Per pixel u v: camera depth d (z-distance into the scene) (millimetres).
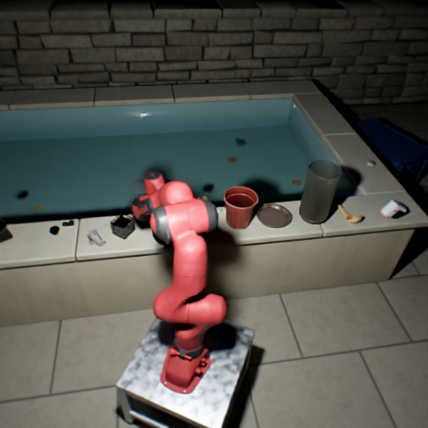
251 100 3070
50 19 3118
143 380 1499
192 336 1383
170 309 1300
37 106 2819
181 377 1450
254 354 1982
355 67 3831
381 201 2117
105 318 2105
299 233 1910
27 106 2807
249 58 3594
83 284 1929
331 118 2805
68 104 2847
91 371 1885
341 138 2601
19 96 2888
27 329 2041
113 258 1843
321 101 3005
